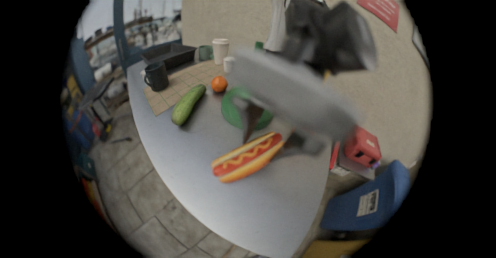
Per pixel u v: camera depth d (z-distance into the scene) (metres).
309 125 0.054
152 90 0.316
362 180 0.447
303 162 0.208
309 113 0.052
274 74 0.057
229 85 0.407
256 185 0.167
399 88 0.159
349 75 0.361
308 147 0.083
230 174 0.144
